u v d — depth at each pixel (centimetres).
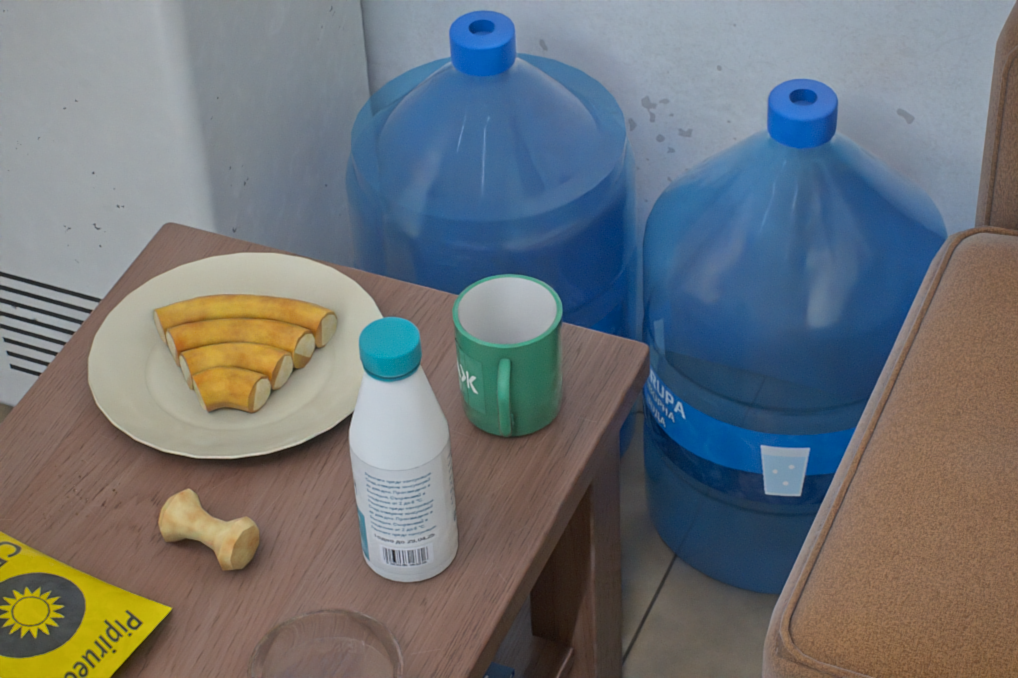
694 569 224.2
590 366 182.5
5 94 210.6
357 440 160.0
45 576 165.0
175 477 175.8
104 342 184.3
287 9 215.3
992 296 186.2
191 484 175.2
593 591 193.9
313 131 226.9
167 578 168.5
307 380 182.0
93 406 181.7
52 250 222.2
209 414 179.8
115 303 190.3
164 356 184.7
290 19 216.3
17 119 212.1
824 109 196.2
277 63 216.1
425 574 166.8
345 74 230.5
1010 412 176.9
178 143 205.7
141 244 216.4
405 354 154.6
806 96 198.6
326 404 179.1
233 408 180.1
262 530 171.5
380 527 163.8
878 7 208.2
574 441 176.7
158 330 185.9
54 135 211.5
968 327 183.8
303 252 231.6
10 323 232.2
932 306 187.8
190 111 203.5
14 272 226.7
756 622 219.1
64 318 228.1
